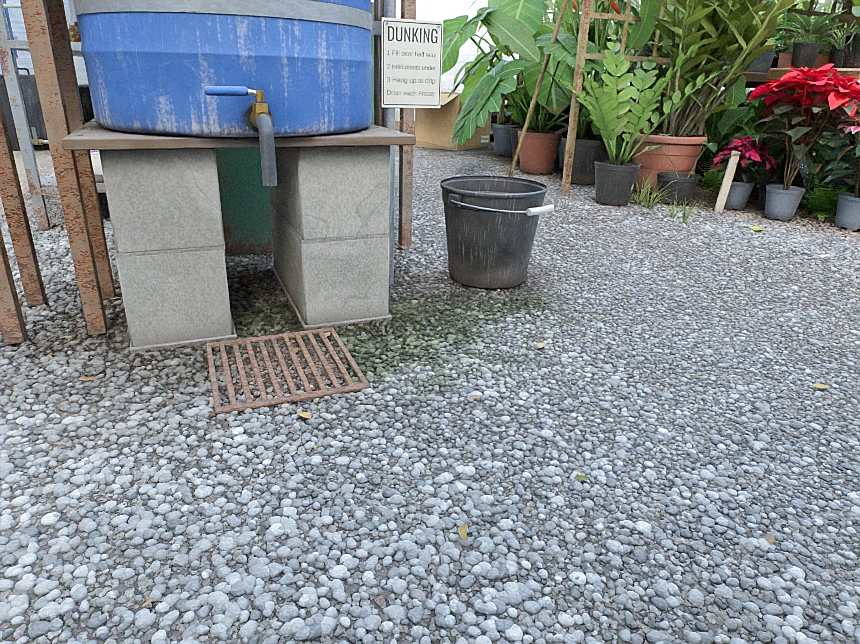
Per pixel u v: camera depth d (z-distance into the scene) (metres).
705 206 2.699
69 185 1.086
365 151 1.175
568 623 0.595
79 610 0.594
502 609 0.608
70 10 3.977
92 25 0.998
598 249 1.939
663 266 1.788
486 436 0.902
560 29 3.153
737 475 0.835
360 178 1.191
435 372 1.100
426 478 0.809
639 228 2.249
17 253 1.283
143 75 0.980
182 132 1.009
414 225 2.176
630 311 1.418
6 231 1.922
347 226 1.218
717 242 2.071
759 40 2.402
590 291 1.553
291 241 1.301
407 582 0.641
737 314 1.429
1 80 3.579
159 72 0.972
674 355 1.201
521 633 0.583
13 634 0.566
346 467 0.824
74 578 0.631
